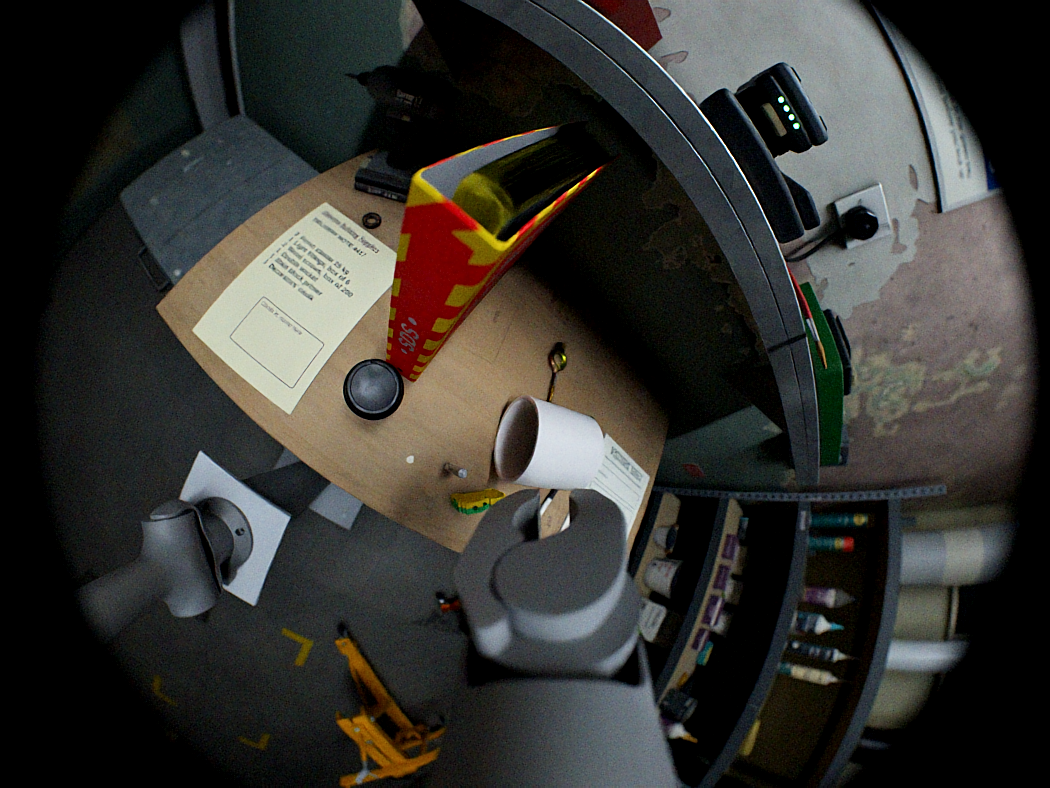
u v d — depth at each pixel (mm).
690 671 671
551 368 499
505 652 53
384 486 307
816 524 625
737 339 471
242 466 678
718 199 135
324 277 297
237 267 219
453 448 371
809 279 287
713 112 109
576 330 556
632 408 618
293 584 677
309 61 221
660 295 499
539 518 160
